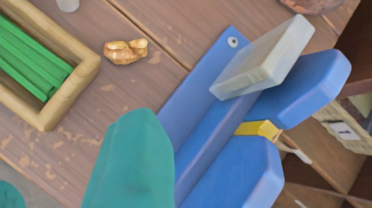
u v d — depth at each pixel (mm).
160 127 74
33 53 183
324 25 280
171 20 234
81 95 208
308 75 142
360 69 286
